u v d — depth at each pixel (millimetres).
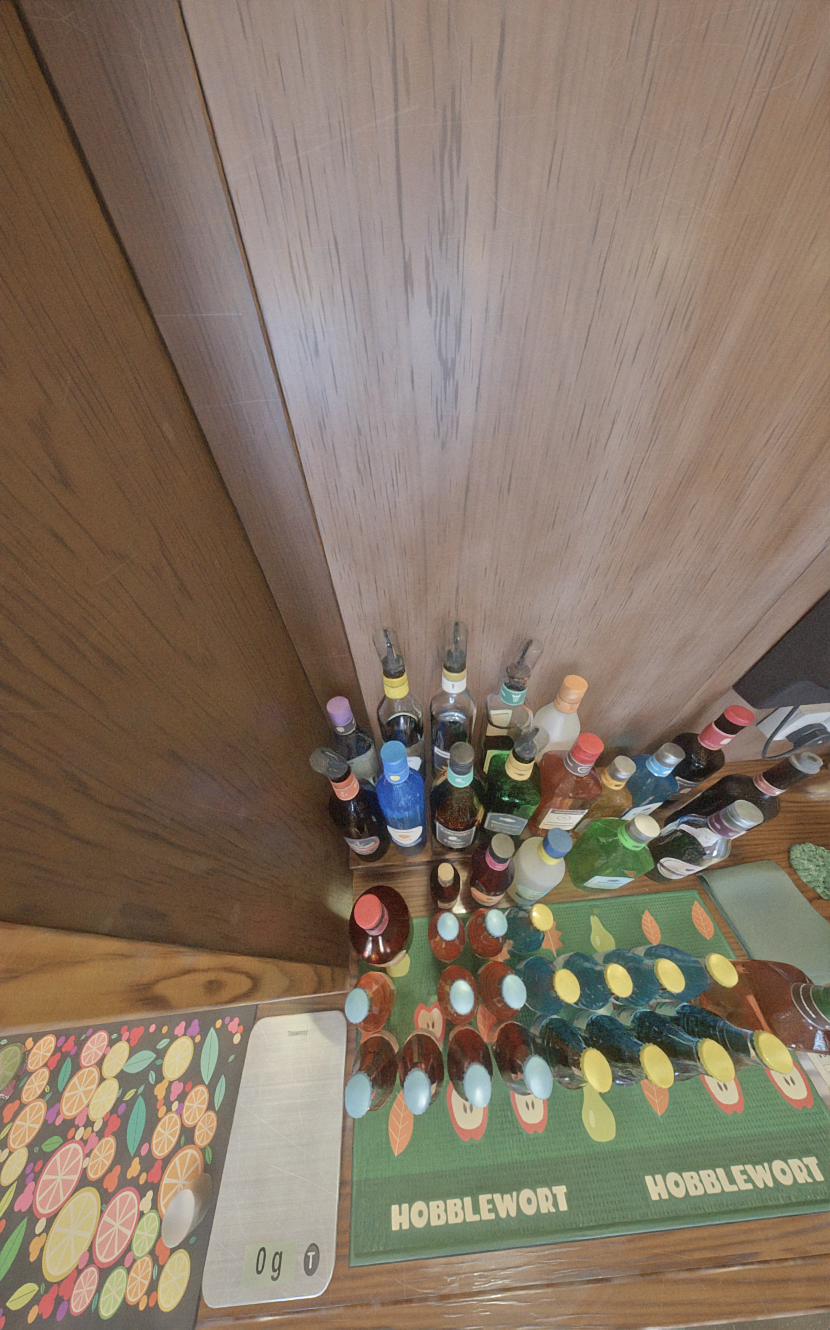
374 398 242
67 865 131
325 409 244
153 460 198
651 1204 372
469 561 342
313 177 174
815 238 202
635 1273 346
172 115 158
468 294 208
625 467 288
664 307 219
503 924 402
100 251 173
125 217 178
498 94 162
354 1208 381
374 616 384
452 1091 437
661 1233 360
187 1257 366
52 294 146
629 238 197
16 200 134
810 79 165
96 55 147
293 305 206
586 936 544
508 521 315
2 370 124
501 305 213
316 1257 352
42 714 127
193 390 230
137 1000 153
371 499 292
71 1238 378
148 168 168
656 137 173
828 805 670
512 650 441
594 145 173
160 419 208
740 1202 370
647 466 288
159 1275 359
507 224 190
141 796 168
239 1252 358
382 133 167
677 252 202
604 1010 482
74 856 134
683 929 543
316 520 305
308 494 285
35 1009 114
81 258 162
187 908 193
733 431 274
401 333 218
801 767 429
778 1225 360
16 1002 109
